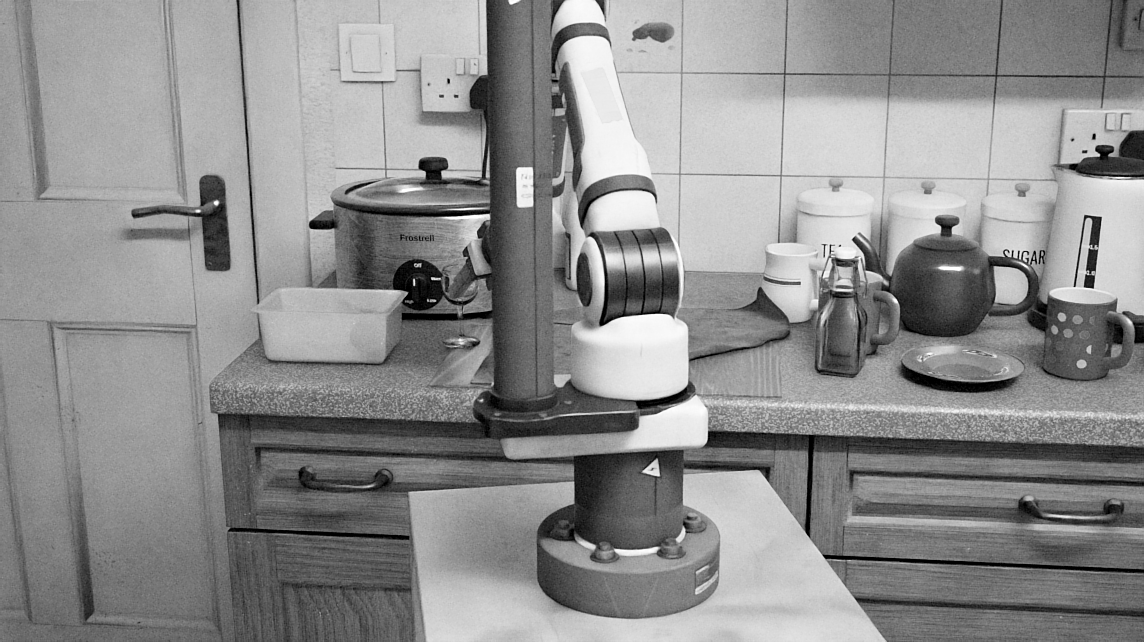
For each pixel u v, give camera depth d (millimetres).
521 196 1185
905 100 2148
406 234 1962
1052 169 1942
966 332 1925
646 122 2203
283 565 1835
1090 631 1736
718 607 1307
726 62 2164
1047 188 2160
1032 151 2147
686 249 2250
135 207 2345
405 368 1806
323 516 1809
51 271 2393
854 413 1671
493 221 1205
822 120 2171
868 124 2164
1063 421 1644
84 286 2394
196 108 2286
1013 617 1745
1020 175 2159
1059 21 2092
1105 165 1886
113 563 2548
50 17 2286
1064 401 1676
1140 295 1891
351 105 2249
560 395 1278
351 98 2246
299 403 1749
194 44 2258
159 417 2458
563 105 1363
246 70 2243
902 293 1919
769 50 2151
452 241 1962
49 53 2303
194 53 2262
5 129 2334
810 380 1753
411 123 2246
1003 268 2062
